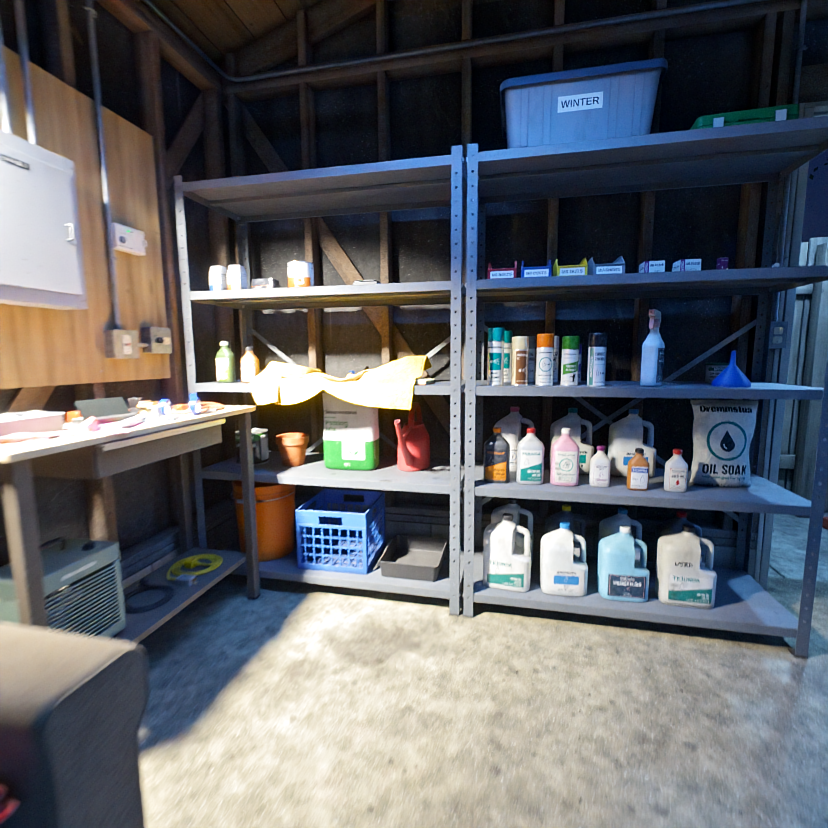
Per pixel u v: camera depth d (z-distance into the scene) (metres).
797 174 1.793
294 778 1.118
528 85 1.568
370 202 2.091
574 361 1.672
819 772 1.127
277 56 2.227
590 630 1.713
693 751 1.188
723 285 1.679
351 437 1.973
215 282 1.956
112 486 1.686
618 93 1.517
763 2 1.745
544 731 1.254
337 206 2.144
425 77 2.133
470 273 1.637
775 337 1.833
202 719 1.302
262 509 2.040
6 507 1.001
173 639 1.671
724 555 2.024
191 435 1.530
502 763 1.156
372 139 2.223
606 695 1.385
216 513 2.287
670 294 1.908
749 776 1.117
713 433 1.697
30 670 0.691
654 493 1.644
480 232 2.048
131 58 1.830
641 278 1.520
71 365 1.501
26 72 1.305
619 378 2.110
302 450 2.075
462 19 1.985
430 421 2.334
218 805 1.052
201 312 2.270
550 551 1.755
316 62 2.234
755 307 1.897
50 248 1.324
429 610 1.854
